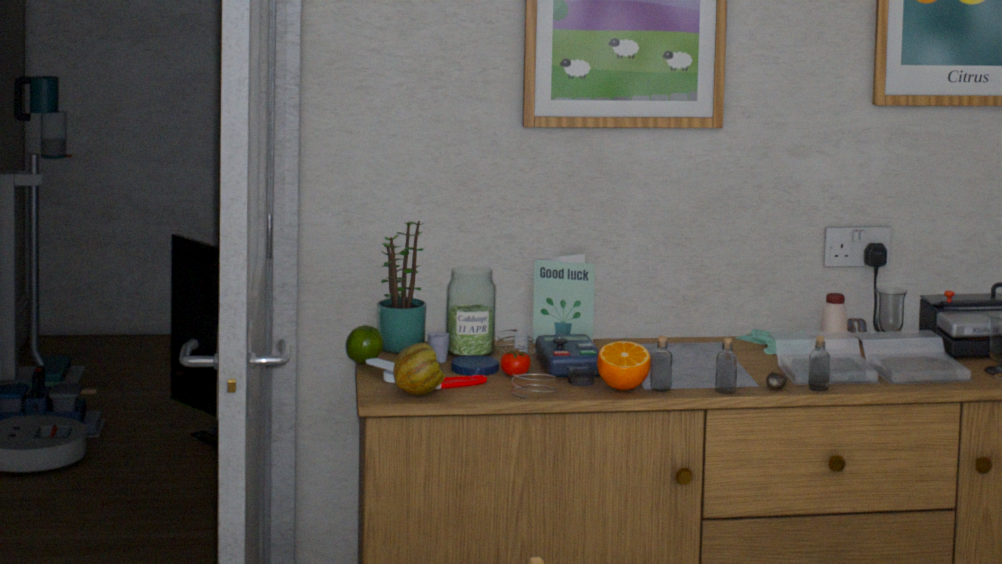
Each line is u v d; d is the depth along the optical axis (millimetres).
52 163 6439
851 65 3605
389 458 3025
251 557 2923
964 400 3190
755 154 3583
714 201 3575
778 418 3143
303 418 3461
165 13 6471
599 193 3532
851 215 3628
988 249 3686
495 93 3481
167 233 6529
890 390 3182
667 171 3553
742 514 3145
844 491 3175
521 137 3496
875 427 3177
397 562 3041
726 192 3578
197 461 5113
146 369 6070
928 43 3614
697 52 3531
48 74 6414
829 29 3591
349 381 3471
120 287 6513
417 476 3036
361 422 3239
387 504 3031
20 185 5808
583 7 3484
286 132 3401
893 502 3194
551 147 3508
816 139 3603
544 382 3176
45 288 6466
